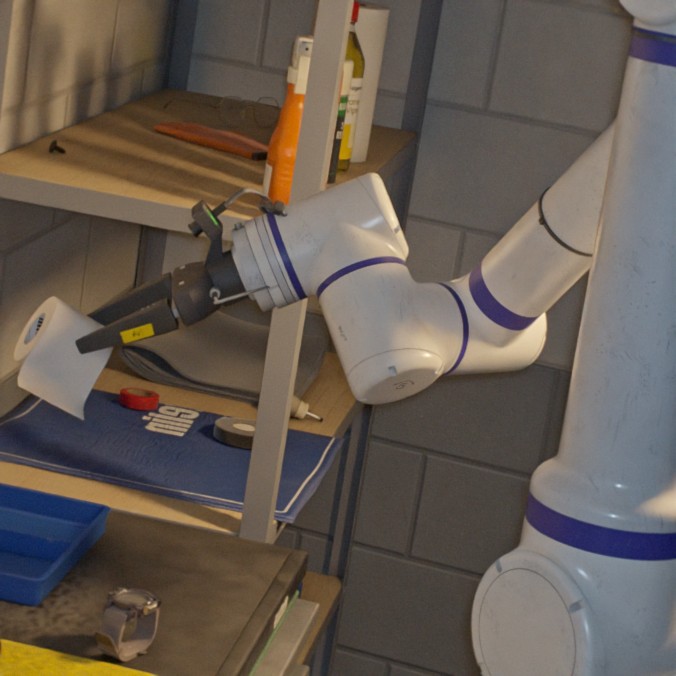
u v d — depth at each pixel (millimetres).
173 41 3389
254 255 2057
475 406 3440
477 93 3326
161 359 3154
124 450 2782
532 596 1755
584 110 3279
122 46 3107
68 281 3064
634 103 1671
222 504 2631
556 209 1968
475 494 3474
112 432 2850
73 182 2497
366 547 3556
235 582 2333
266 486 2520
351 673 3616
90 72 2962
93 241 3161
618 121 1698
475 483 3469
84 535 2308
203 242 3529
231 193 2585
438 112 3353
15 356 2108
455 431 3461
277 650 2284
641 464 1717
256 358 3290
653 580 1729
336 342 2042
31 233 2828
